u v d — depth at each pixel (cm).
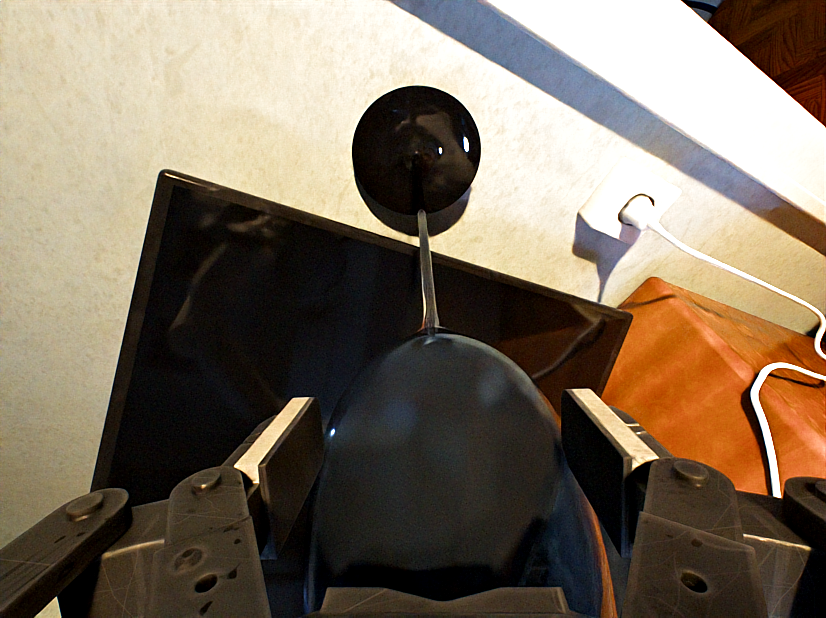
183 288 29.8
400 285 36.1
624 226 48.3
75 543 5.9
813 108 108.9
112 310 48.0
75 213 39.4
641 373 53.9
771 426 40.2
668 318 52.3
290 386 34.7
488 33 34.9
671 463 7.1
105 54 31.4
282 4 31.1
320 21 32.3
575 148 43.9
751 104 42.1
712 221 54.9
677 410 48.6
